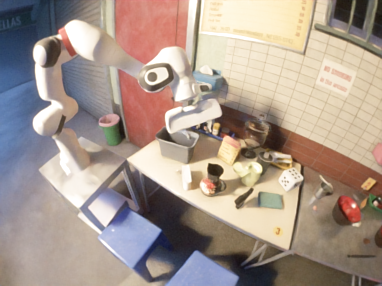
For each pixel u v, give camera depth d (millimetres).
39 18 2716
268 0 586
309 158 880
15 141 1677
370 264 329
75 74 2295
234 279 567
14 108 2611
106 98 1942
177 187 707
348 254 406
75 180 675
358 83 532
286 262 946
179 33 928
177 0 797
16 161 1379
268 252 1034
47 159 1547
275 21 631
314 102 725
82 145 897
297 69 700
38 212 991
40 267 625
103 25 1276
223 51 878
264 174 816
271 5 594
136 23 1052
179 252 1023
